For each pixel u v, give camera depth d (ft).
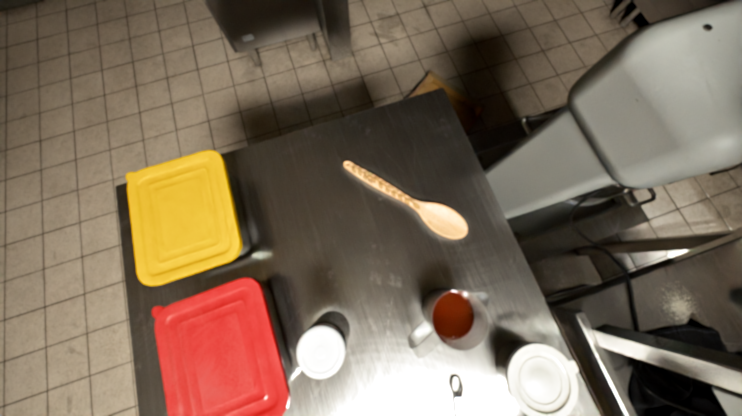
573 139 1.574
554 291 3.756
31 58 5.618
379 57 5.564
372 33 5.721
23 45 5.704
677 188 4.804
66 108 5.307
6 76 5.515
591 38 5.650
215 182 1.541
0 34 5.783
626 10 5.832
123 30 5.788
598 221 2.947
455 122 1.950
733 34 1.052
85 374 4.116
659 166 1.183
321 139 1.923
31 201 4.824
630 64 1.161
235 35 4.629
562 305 1.725
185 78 5.466
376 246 1.728
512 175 2.229
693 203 4.739
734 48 1.036
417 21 5.795
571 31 5.699
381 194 1.816
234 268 1.699
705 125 1.015
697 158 1.061
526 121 2.141
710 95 1.007
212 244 1.451
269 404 1.259
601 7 5.858
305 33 5.035
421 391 1.520
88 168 4.979
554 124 1.670
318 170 1.863
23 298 4.405
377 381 1.534
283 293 1.659
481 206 1.790
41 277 4.487
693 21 1.076
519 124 3.254
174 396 1.260
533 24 5.753
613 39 5.640
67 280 4.472
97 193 4.855
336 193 1.820
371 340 1.588
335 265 1.699
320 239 1.742
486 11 5.851
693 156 1.066
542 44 5.619
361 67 5.505
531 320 1.610
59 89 5.420
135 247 1.438
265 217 1.781
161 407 1.509
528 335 1.589
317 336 1.210
